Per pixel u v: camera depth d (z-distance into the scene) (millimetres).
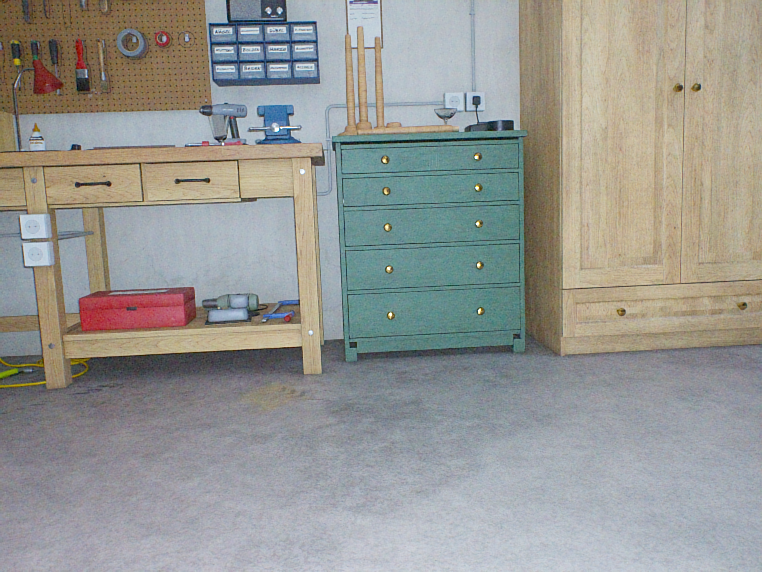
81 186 2395
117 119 2972
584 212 2597
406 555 1231
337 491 1513
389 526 1343
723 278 2667
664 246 2632
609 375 2377
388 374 2503
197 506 1464
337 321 3165
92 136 2974
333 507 1435
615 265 2635
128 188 2408
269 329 2528
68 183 2390
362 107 2708
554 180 2656
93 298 2532
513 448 1729
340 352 2895
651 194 2602
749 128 2596
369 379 2444
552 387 2257
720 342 2749
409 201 2646
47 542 1330
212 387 2416
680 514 1347
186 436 1912
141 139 2991
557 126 2592
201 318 2732
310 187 2454
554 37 2578
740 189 2626
